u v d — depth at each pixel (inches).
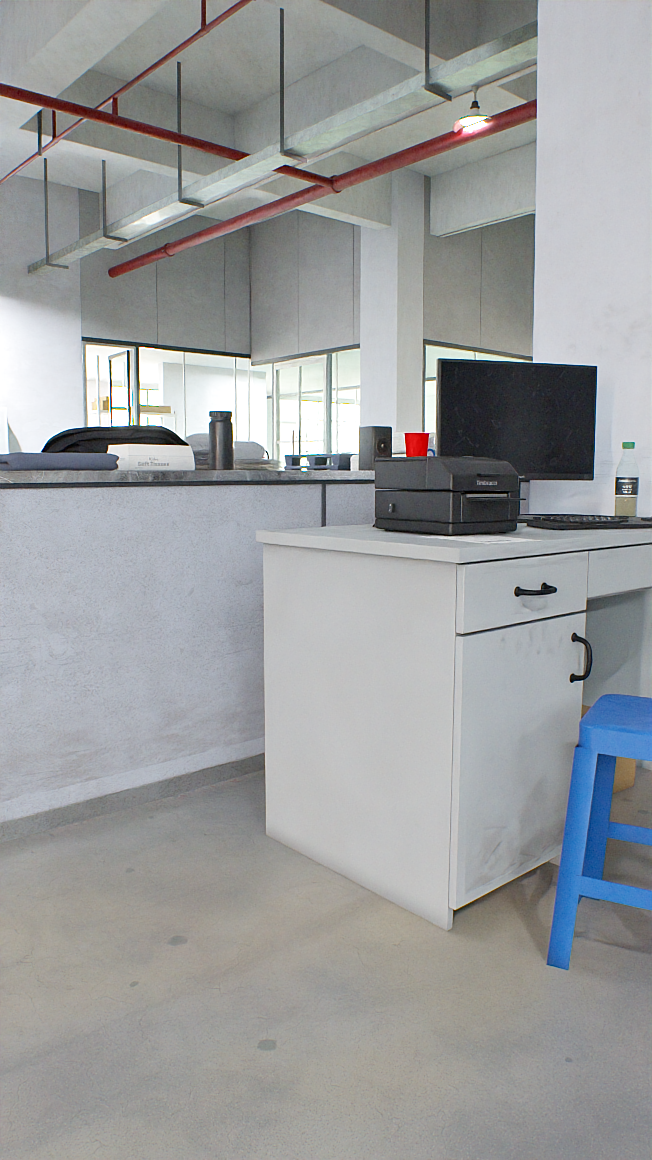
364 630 67.96
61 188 438.46
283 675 76.76
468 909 66.96
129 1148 42.31
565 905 58.20
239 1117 44.62
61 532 80.17
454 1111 45.02
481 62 206.96
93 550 82.56
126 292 469.55
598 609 101.99
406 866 66.50
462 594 59.93
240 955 60.47
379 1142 42.85
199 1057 49.47
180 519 88.78
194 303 499.21
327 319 472.37
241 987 56.57
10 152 391.71
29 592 78.64
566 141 103.01
